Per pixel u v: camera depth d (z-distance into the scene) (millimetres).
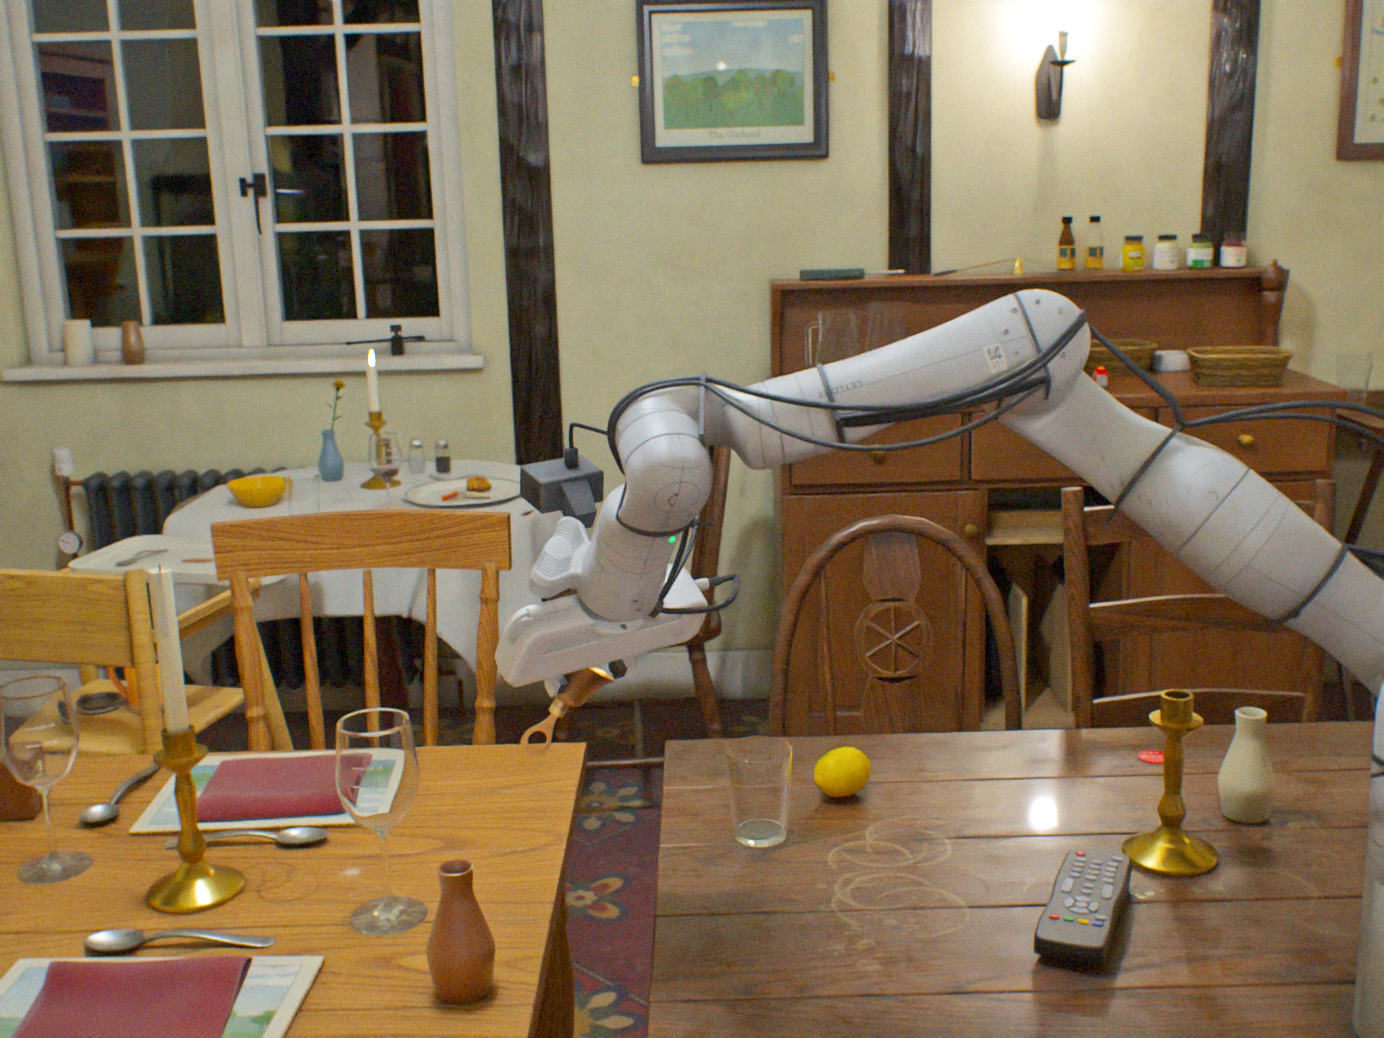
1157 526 1191
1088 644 2154
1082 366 1194
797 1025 1247
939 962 1338
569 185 3799
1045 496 3760
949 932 1389
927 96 3745
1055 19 3713
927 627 2192
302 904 1477
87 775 1811
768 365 3904
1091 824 1604
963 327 1194
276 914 1458
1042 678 3910
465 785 1750
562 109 3757
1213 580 1185
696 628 1406
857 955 1354
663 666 4079
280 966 1352
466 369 3904
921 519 2172
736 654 4072
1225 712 2191
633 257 3840
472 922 1284
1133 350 3670
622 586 1273
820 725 3593
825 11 3685
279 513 3179
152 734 2290
